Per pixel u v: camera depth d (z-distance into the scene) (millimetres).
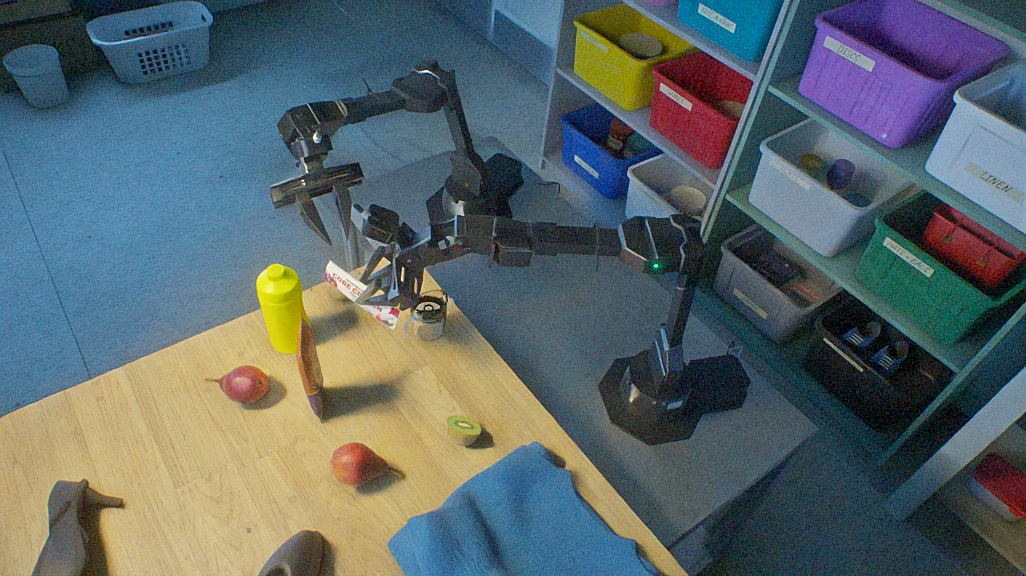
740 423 1363
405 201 1726
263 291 1135
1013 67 1720
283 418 1157
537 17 3428
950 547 2026
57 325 2294
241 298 2441
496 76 3593
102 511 1023
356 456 1047
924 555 2003
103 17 3211
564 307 1532
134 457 1086
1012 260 1863
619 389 1376
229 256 2573
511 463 1084
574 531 1058
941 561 1994
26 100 3124
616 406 1355
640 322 1521
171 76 3348
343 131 3158
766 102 2032
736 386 1356
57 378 2156
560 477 1110
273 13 3855
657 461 1290
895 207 1943
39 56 3096
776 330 2372
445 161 1849
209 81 3345
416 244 1017
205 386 1185
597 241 1036
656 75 2335
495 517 1040
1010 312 2003
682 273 1047
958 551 2019
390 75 3514
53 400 1140
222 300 2428
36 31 3069
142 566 975
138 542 997
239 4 3860
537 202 1767
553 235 1028
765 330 2417
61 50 3181
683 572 1037
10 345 2223
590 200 2913
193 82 3328
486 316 1495
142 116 3112
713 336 1511
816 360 2270
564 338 1472
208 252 2578
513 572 991
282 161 2976
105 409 1138
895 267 1919
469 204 1624
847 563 1968
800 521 2045
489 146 1912
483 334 1460
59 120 3043
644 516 1214
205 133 3064
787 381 2396
